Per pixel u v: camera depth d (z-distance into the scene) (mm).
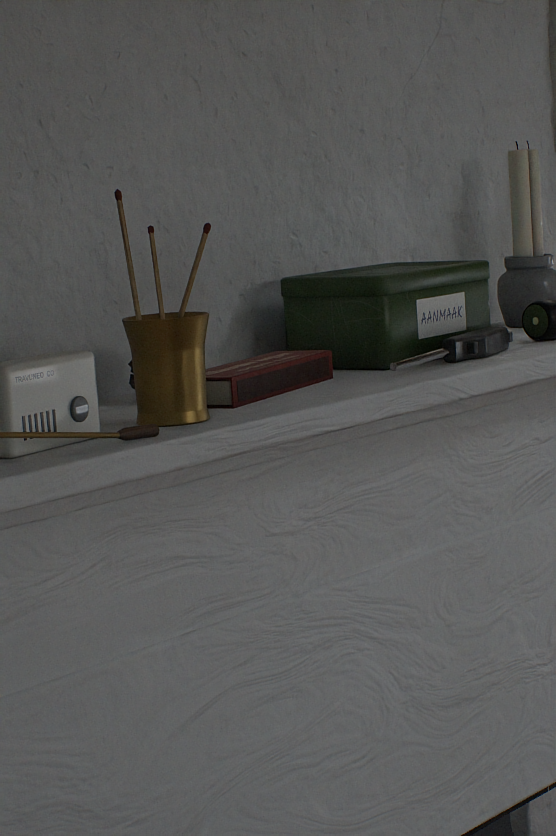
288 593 1672
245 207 1922
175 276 1843
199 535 1581
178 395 1540
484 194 2265
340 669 1718
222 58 1892
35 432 1394
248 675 1620
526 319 2026
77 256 1738
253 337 1938
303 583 1689
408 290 1863
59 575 1456
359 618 1743
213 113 1882
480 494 1910
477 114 2252
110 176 1770
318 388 1735
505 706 1920
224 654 1597
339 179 2040
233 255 1913
